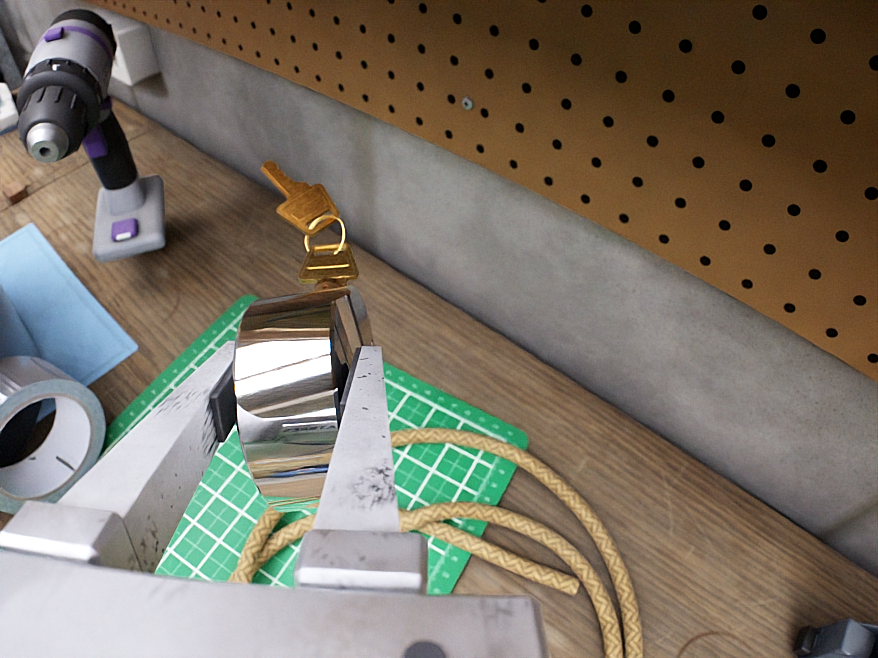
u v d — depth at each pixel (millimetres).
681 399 407
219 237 561
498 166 332
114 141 430
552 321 453
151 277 520
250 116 565
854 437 317
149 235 459
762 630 331
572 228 379
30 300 492
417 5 293
